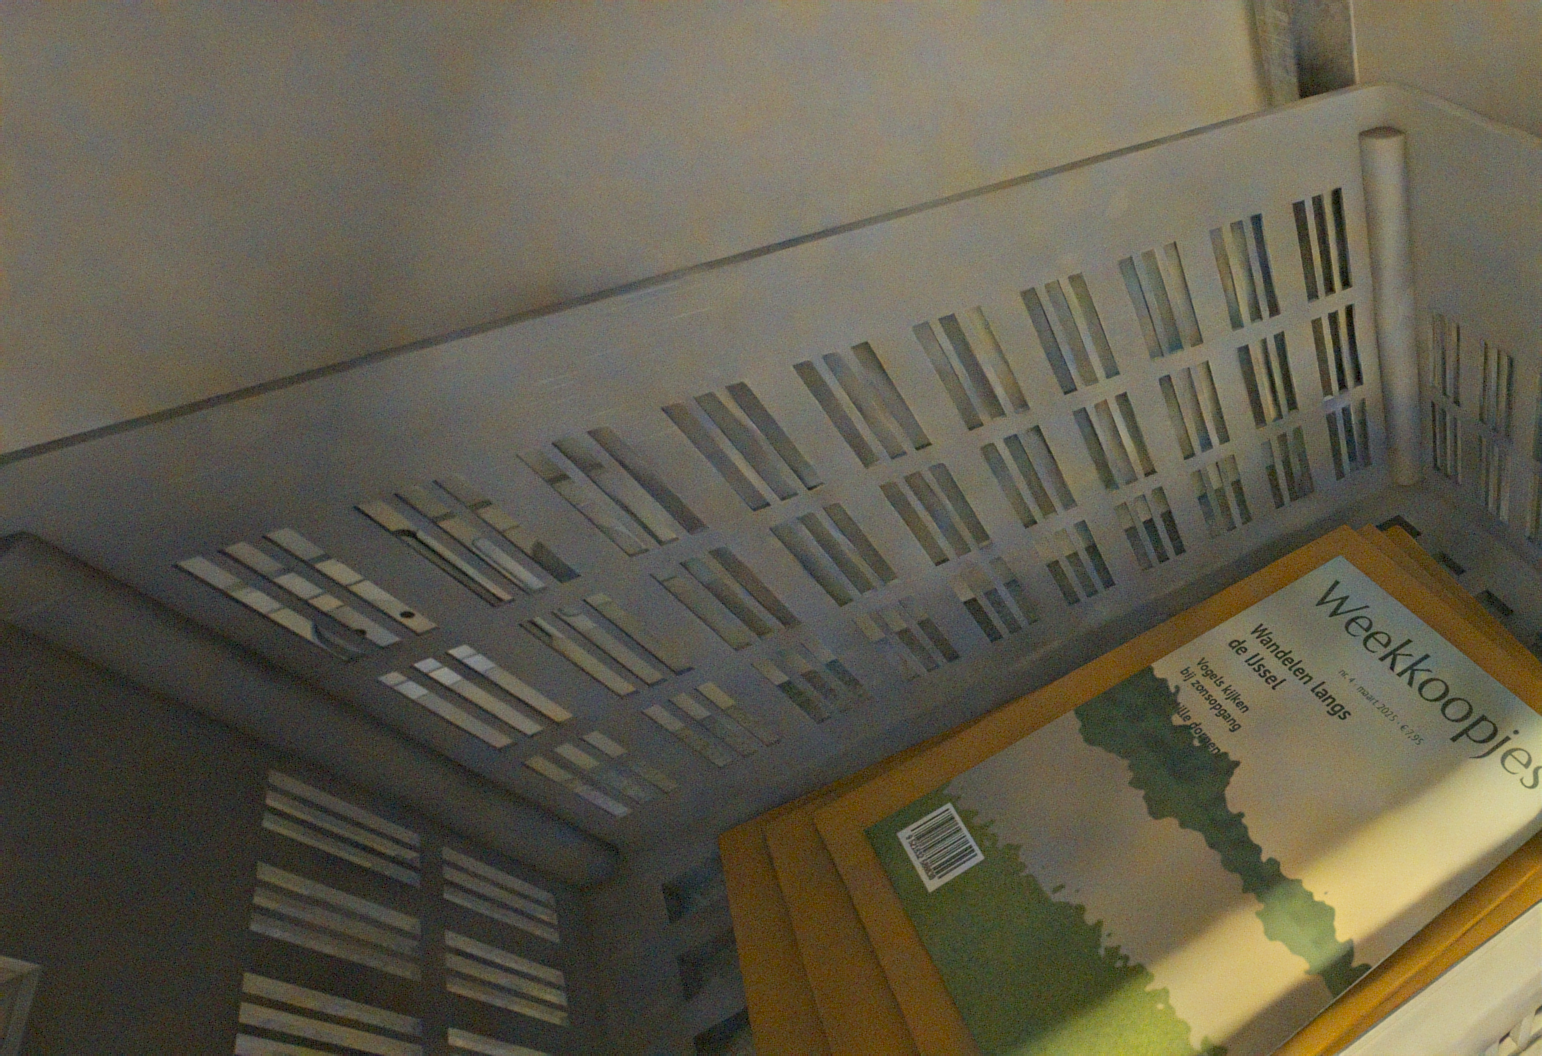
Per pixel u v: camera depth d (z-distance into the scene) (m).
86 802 0.240
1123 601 0.522
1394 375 0.521
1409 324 0.497
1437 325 0.482
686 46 0.357
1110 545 0.490
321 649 0.310
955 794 0.415
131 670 0.271
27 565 0.248
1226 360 0.458
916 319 0.357
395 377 0.277
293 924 0.274
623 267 0.389
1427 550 0.554
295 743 0.309
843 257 0.328
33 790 0.231
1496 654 0.466
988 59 0.420
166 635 0.274
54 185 0.291
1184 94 0.482
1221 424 0.641
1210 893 0.379
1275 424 0.506
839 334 0.343
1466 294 0.446
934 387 0.378
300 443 0.273
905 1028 0.356
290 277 0.333
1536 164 0.361
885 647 0.529
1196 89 0.484
